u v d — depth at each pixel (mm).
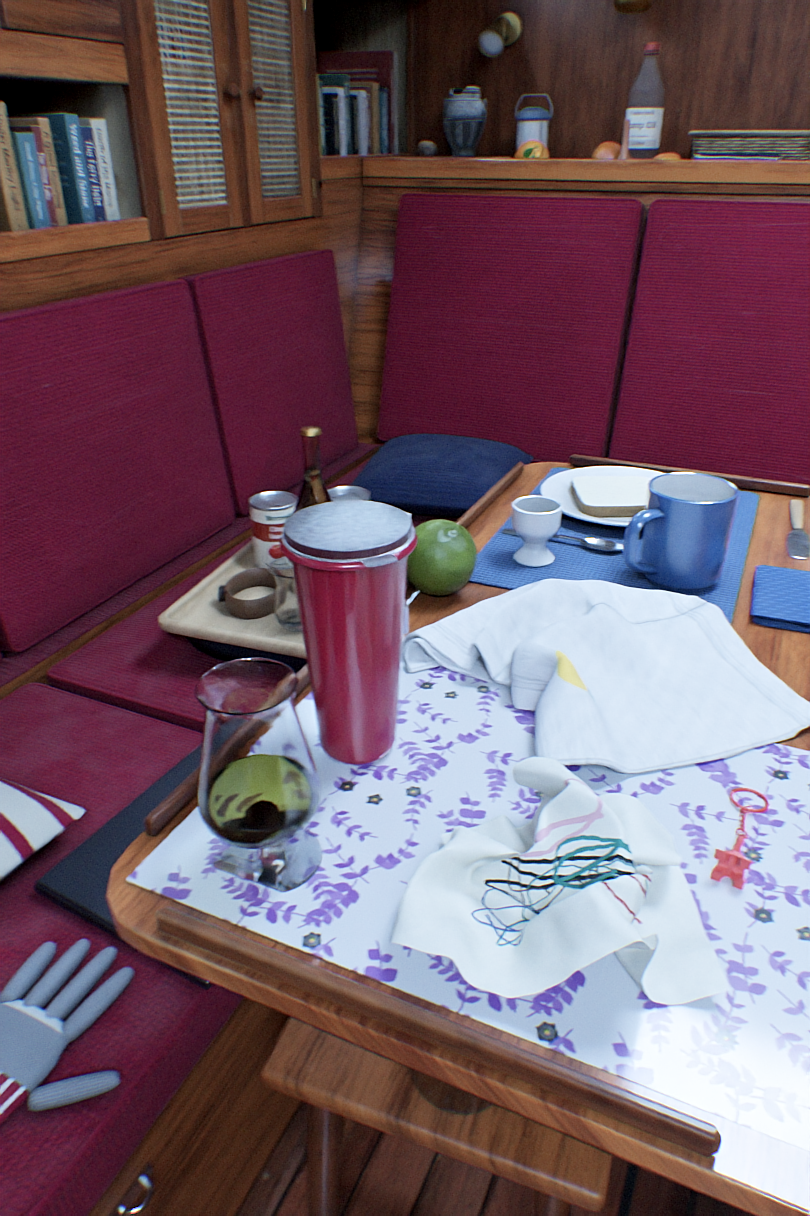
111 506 1388
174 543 1551
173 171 1508
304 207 1895
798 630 760
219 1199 932
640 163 1828
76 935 825
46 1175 648
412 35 2182
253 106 1670
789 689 673
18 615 1261
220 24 1543
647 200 1860
